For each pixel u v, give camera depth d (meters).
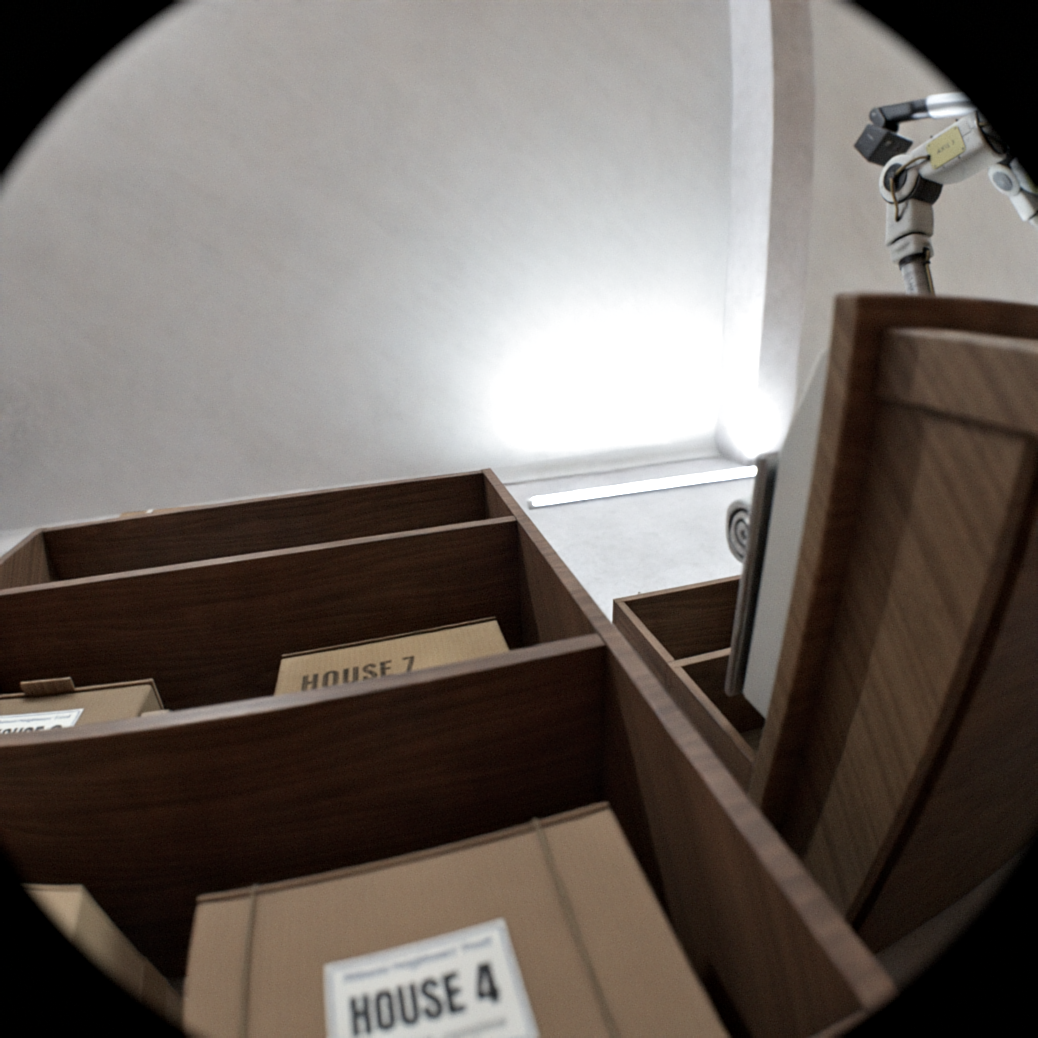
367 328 2.114
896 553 0.383
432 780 0.564
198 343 1.969
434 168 1.962
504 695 0.546
